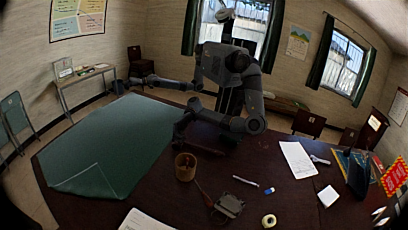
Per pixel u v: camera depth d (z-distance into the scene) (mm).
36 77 638
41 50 621
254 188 448
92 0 1130
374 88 1392
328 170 494
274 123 2282
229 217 329
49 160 246
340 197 298
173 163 523
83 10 1074
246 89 548
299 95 2342
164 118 803
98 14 1398
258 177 501
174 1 2269
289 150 672
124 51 2398
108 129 597
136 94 1015
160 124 744
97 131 555
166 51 2840
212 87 2887
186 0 2205
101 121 634
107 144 507
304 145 718
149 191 376
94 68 1534
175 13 2391
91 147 451
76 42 1221
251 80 532
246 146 686
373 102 1504
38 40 510
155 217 289
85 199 229
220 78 701
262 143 720
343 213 202
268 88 2514
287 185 450
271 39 1990
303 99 2342
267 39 2043
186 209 344
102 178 344
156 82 792
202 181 465
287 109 2553
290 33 1913
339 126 2201
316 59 1835
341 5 1167
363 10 748
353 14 1092
